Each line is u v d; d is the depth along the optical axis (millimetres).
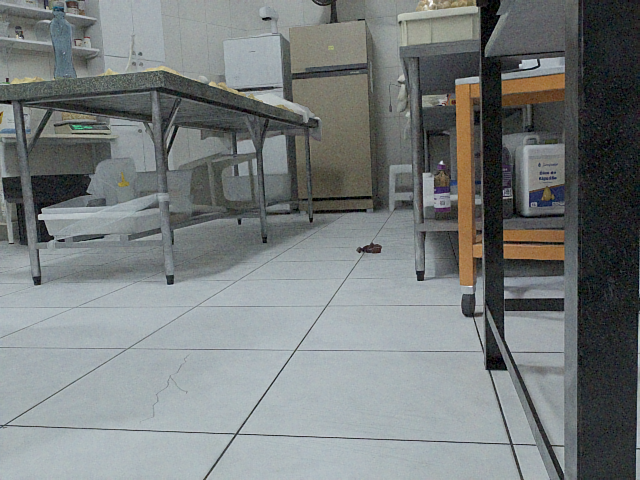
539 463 837
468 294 1636
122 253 3411
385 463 858
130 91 2274
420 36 2033
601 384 446
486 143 1200
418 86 2086
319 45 5426
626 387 443
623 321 437
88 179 4187
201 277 2485
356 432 963
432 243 3180
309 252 3070
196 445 945
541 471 815
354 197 5654
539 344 1370
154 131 2271
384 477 820
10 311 2008
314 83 5480
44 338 1639
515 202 2311
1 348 1560
